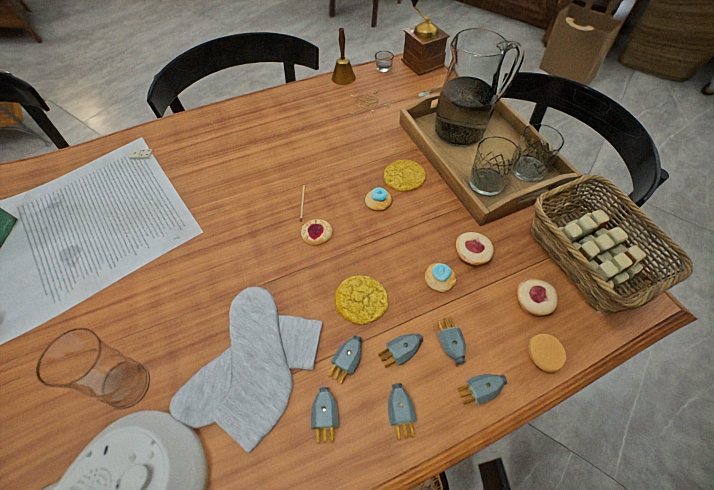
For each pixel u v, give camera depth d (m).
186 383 0.564
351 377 0.575
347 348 0.583
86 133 2.026
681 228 1.656
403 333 0.614
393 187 0.784
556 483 1.113
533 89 1.040
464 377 0.575
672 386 1.273
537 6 2.539
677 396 1.256
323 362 0.588
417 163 0.822
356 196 0.779
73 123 2.077
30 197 0.779
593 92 0.974
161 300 0.647
